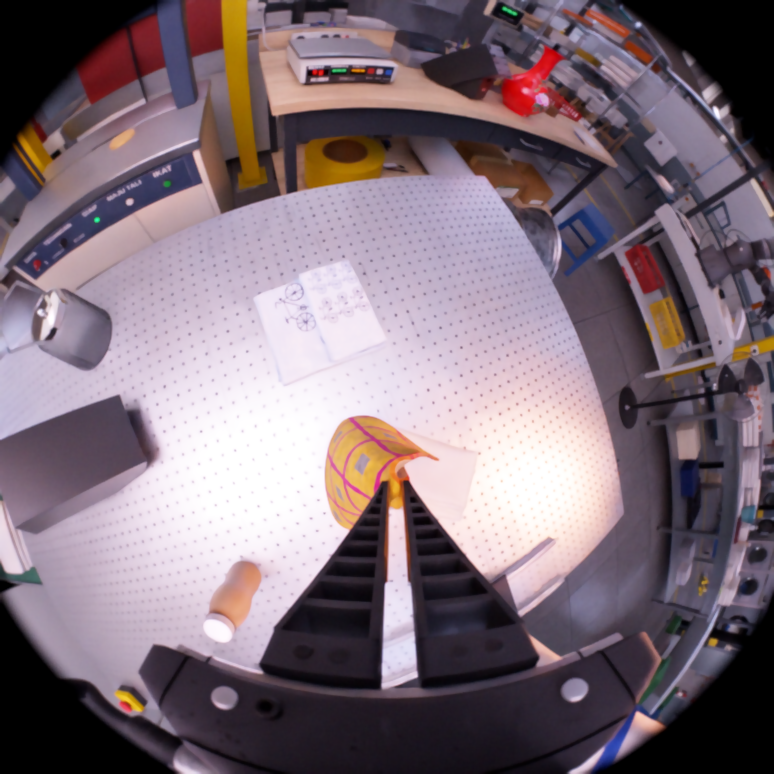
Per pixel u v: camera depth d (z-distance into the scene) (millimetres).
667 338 1646
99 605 249
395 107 569
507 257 623
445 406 514
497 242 626
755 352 847
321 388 471
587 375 621
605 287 1836
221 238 473
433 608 59
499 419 535
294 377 452
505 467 521
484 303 577
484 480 506
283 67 498
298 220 517
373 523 119
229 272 467
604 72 798
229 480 407
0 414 227
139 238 638
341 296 492
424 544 95
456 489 456
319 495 438
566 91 2287
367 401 484
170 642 288
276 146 1091
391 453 209
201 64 509
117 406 324
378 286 528
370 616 60
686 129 1718
